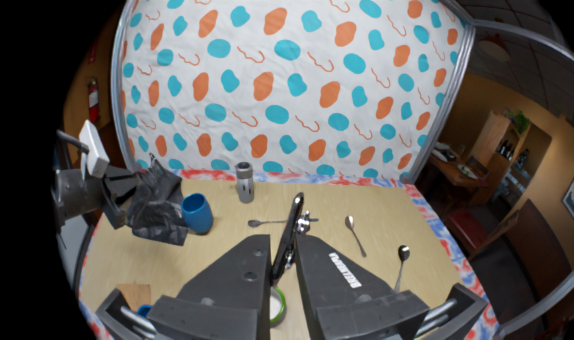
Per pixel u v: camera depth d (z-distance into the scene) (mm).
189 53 293
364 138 650
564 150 664
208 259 325
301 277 76
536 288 858
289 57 408
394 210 638
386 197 693
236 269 63
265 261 74
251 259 74
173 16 170
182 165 523
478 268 1318
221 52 336
